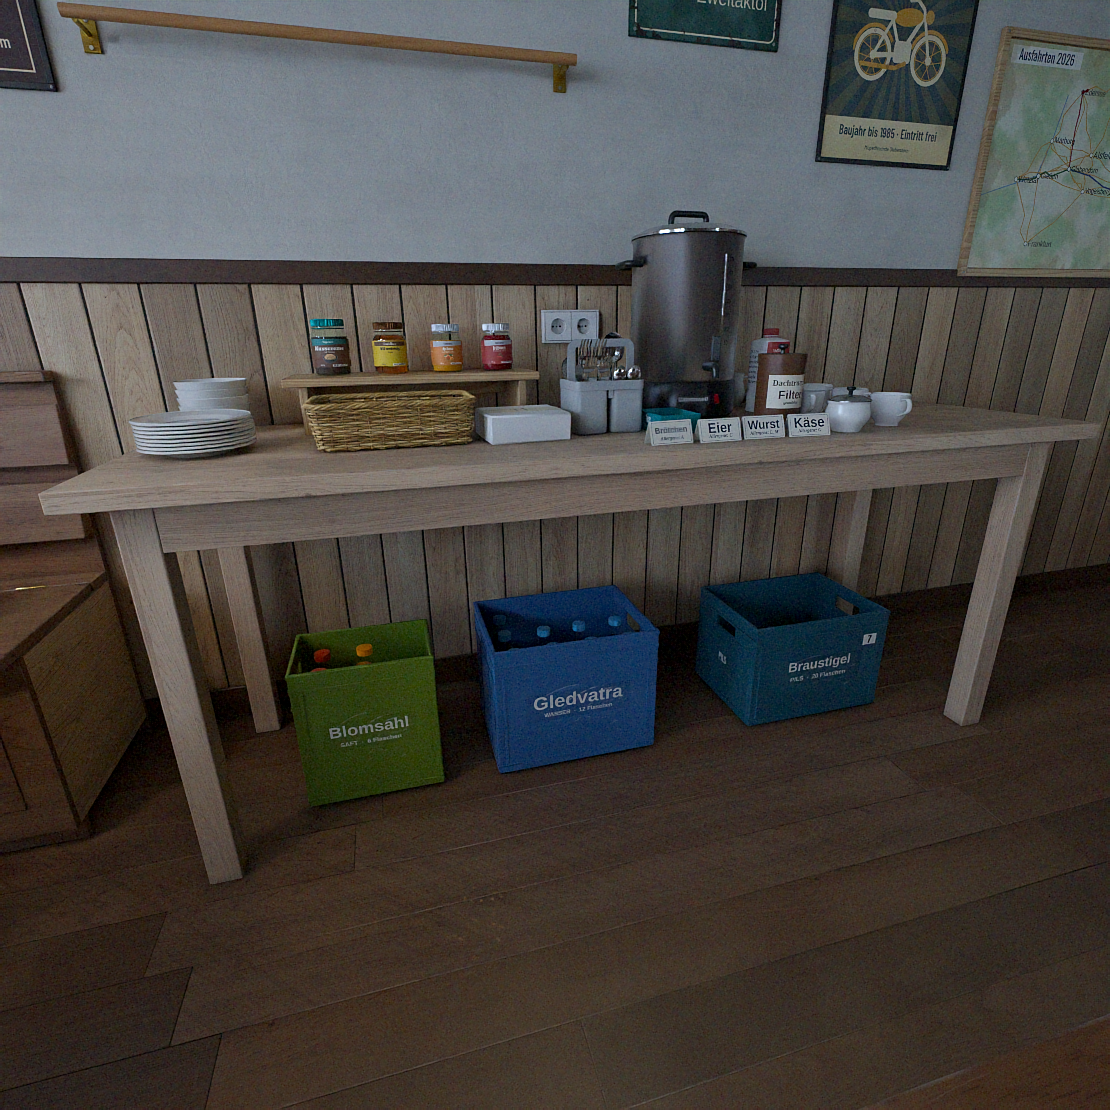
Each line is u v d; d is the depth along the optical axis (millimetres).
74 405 1404
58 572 1487
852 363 1899
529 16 1392
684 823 1333
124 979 1025
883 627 1653
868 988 993
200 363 1443
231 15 1258
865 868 1214
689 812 1363
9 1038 941
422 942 1079
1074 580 2480
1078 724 1644
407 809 1384
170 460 1090
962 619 2246
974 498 2208
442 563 1760
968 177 1800
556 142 1489
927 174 1764
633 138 1531
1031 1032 927
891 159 1715
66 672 1296
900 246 1814
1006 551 1473
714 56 1519
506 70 1414
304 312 1467
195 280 1382
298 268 1427
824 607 1886
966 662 1604
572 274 1591
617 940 1078
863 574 2187
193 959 1056
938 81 1679
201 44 1261
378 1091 867
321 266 1438
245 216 1374
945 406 1677
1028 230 1896
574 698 1462
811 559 2104
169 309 1393
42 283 1318
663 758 1537
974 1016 950
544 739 1479
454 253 1509
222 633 1660
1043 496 2294
